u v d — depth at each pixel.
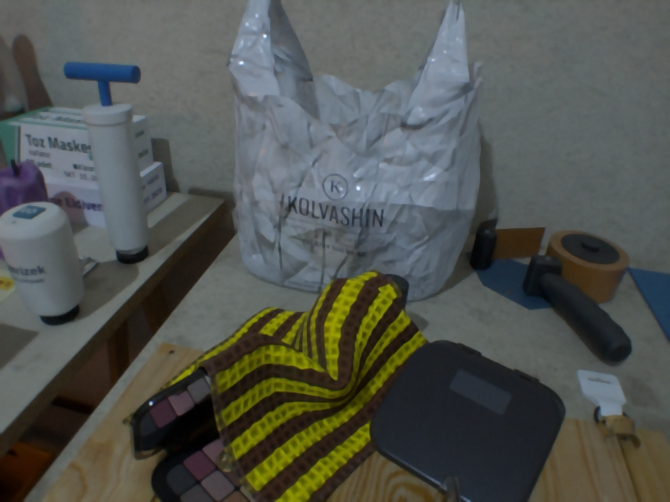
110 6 0.661
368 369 0.398
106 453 0.352
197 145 0.750
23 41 0.715
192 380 0.296
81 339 0.465
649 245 0.682
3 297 0.510
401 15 0.596
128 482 0.333
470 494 0.274
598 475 0.361
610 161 0.634
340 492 0.341
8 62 0.653
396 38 0.612
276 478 0.331
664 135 0.601
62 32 0.695
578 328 0.499
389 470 0.360
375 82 0.647
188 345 0.471
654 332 0.532
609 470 0.365
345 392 0.356
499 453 0.285
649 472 0.364
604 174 0.644
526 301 0.570
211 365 0.302
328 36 0.628
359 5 0.600
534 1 0.556
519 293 0.584
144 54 0.689
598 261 0.561
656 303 0.576
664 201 0.644
